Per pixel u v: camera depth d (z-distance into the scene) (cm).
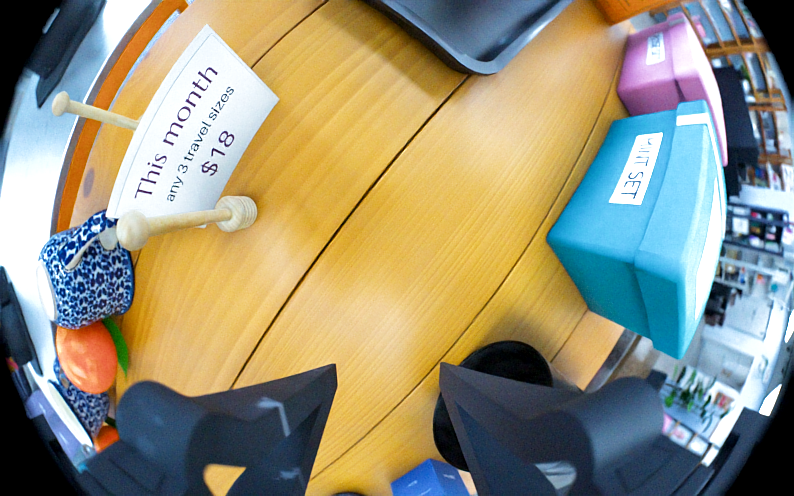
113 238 10.9
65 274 5.8
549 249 20.2
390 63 15.5
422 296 18.2
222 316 15.4
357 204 18.3
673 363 221.3
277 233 15.6
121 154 11.6
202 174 12.0
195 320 14.9
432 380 19.5
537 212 19.4
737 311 194.3
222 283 15.1
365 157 16.2
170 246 13.9
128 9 7.0
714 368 281.6
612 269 14.0
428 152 17.0
